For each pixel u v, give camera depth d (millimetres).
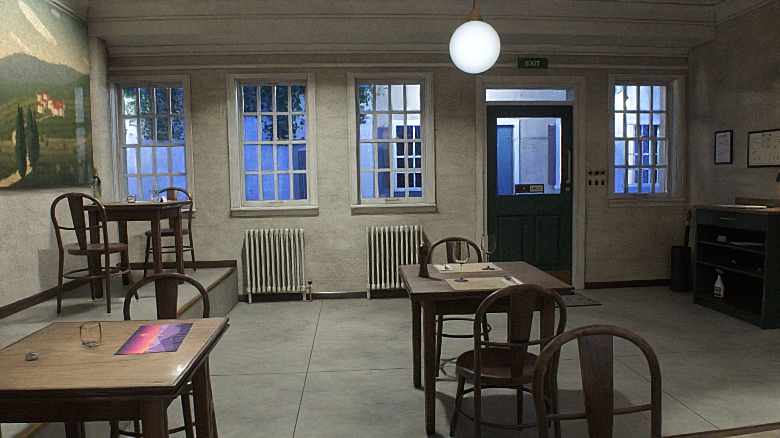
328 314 4968
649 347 1472
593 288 5823
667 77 5696
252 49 5339
